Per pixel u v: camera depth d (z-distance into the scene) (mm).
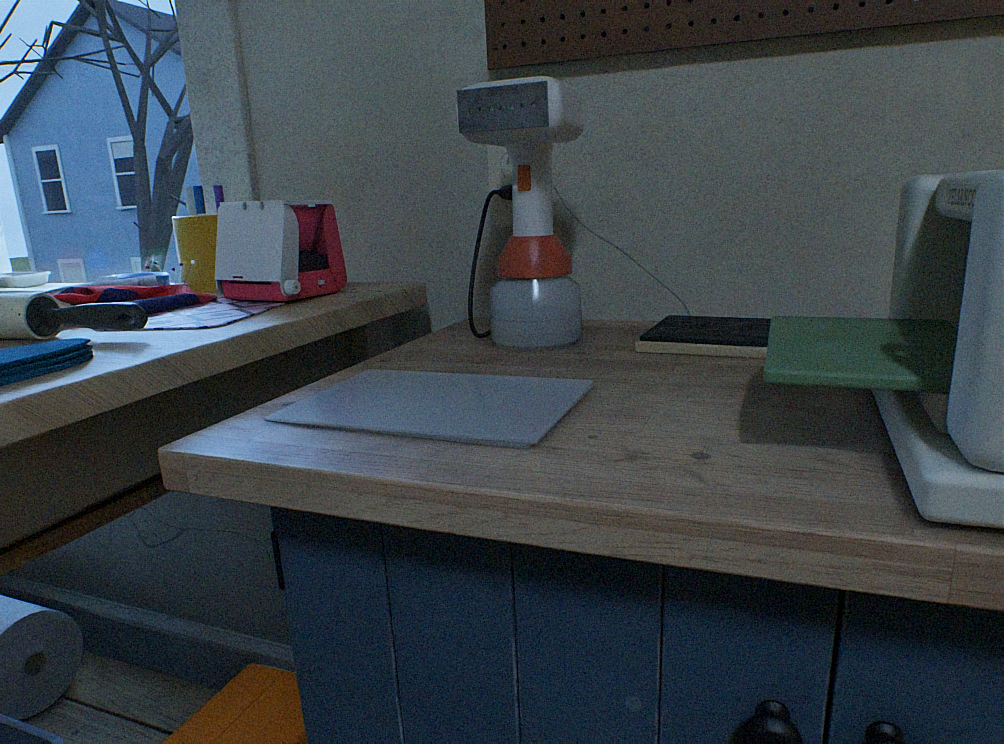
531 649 477
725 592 413
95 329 694
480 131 670
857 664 394
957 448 344
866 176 782
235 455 470
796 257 833
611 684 460
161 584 1447
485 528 402
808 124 790
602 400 556
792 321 520
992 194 292
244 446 487
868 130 769
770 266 846
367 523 500
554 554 449
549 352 732
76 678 1251
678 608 427
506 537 399
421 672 520
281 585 547
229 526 1321
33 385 478
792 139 800
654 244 891
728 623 417
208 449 484
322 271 860
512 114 653
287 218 790
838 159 788
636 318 925
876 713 398
